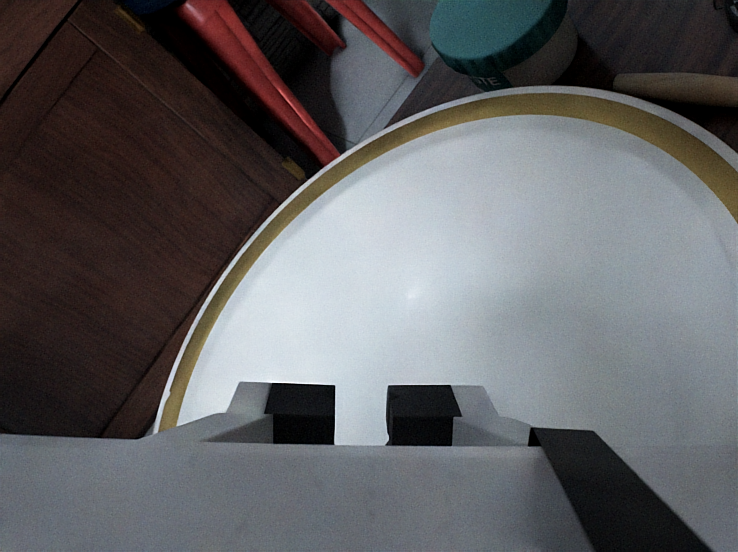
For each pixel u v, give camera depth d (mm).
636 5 366
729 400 219
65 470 71
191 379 328
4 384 1264
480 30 356
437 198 321
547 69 362
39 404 1314
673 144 255
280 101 1475
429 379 323
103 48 1161
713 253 234
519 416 294
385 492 69
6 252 1191
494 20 355
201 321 340
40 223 1208
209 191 1363
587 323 296
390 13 1788
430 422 115
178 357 337
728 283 227
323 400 120
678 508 67
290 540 61
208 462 74
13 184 1161
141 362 1404
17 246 1199
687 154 250
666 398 262
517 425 110
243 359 330
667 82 321
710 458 76
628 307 282
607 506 50
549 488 70
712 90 309
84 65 1154
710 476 73
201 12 1338
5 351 1246
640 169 260
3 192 1157
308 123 1524
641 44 353
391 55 1585
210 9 1344
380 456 76
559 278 306
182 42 1592
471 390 126
